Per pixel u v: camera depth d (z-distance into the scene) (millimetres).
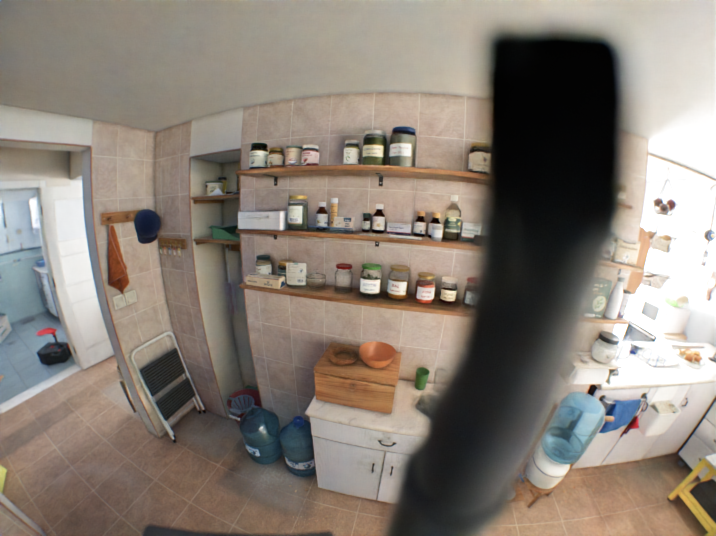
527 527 940
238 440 1569
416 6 416
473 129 922
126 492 902
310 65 730
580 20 313
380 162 950
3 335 1668
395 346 1251
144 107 845
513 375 52
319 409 1041
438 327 1180
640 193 797
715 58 199
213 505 1036
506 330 51
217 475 1246
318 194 1129
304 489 1273
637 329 1899
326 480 1181
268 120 1077
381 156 942
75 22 250
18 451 736
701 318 1317
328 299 1066
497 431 56
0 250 1837
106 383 1733
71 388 1494
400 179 1042
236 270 1684
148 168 1241
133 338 1261
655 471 981
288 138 1085
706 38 177
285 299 1308
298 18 470
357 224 1131
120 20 308
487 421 57
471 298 59
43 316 2500
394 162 930
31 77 334
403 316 1200
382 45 603
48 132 592
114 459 1075
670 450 989
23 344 1750
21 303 2217
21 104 423
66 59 345
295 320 1329
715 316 1163
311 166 935
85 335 1834
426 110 940
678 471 892
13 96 363
